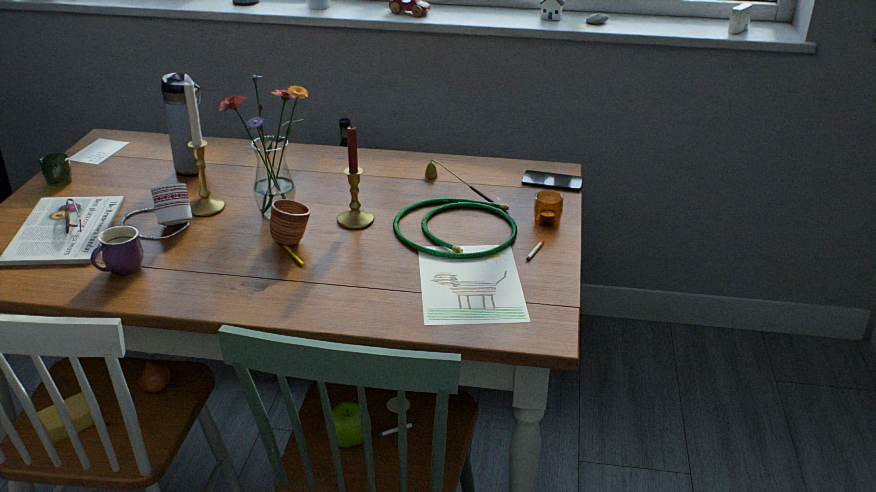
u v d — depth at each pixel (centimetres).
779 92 254.4
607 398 265.3
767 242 279.7
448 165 232.2
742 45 247.1
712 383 271.8
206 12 266.2
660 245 286.1
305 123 282.7
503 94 267.5
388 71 269.2
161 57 278.3
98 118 293.4
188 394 197.5
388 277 185.1
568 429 253.5
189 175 224.5
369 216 205.5
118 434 186.2
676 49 252.5
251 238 198.5
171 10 267.6
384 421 190.5
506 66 262.8
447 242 195.0
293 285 182.2
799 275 284.1
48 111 294.9
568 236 200.6
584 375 274.5
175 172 227.0
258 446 246.3
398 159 235.0
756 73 252.6
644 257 289.3
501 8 271.5
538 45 258.0
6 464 178.5
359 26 261.2
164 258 190.8
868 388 270.4
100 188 218.9
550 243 197.9
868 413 260.6
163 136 246.5
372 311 174.4
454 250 193.0
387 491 173.2
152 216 206.8
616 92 261.8
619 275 294.3
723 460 243.4
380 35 263.7
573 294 180.3
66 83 288.3
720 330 295.6
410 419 191.1
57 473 176.6
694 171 271.0
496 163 233.5
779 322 292.5
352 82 272.9
